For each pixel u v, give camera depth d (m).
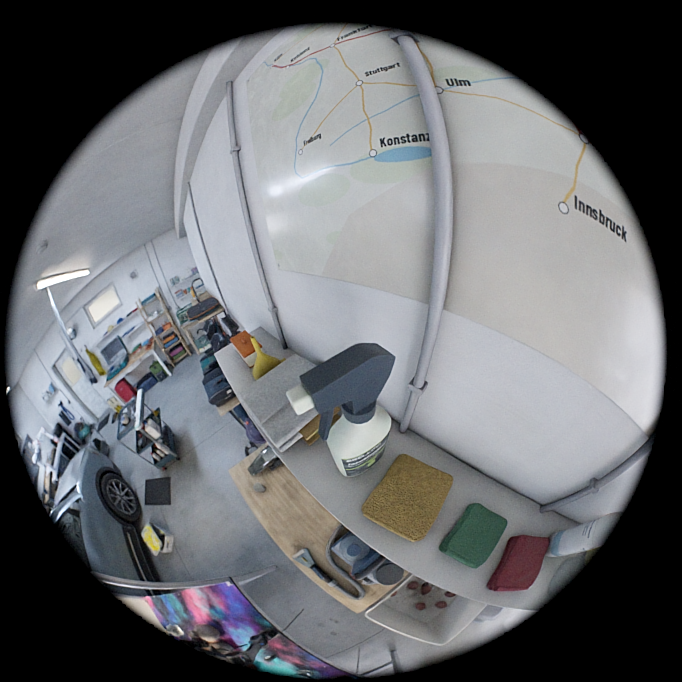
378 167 0.127
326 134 0.124
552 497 0.103
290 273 0.361
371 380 0.158
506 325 0.129
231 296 0.908
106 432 1.768
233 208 0.387
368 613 0.241
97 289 1.513
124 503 0.734
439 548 0.152
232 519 1.189
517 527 0.118
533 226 0.067
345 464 0.226
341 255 0.238
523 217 0.069
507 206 0.074
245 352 0.516
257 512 0.692
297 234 0.274
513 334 0.126
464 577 0.090
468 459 0.252
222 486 1.468
